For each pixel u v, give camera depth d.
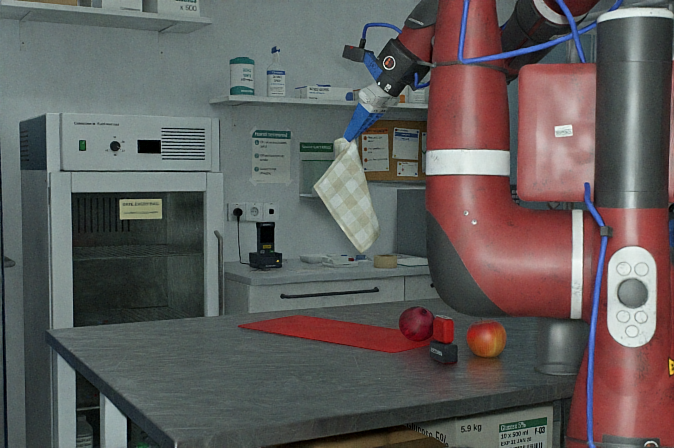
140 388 1.455
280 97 4.083
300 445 2.187
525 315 1.105
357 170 1.641
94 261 3.617
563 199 1.050
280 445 2.159
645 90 0.968
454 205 1.092
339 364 1.635
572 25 1.037
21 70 3.545
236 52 3.970
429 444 2.088
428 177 1.126
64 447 1.975
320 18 4.158
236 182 4.003
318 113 4.180
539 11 1.268
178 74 3.849
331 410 1.321
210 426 1.239
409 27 1.534
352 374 1.555
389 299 3.689
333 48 4.199
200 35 3.887
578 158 1.039
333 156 4.230
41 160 3.096
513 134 4.419
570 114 1.038
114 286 3.661
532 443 2.244
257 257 3.676
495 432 2.189
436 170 1.109
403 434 2.243
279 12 4.058
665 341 0.980
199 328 2.008
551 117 1.043
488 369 1.596
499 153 1.098
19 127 3.489
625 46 0.970
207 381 1.503
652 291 0.975
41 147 3.089
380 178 4.343
